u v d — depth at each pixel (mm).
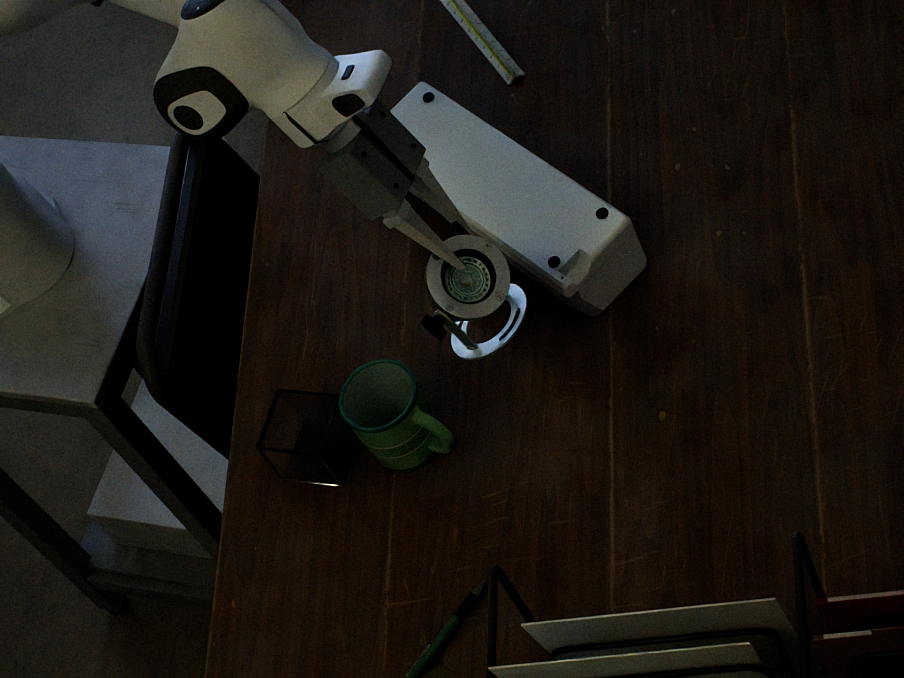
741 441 2101
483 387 2240
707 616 1652
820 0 2389
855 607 1631
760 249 2224
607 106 2403
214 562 2996
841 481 2041
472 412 2227
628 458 2133
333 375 2315
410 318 2324
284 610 2165
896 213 2194
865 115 2277
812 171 2259
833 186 2239
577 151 2380
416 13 2587
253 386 2342
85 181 2638
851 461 2049
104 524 3007
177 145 2500
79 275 2551
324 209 2456
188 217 2473
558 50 2476
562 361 2226
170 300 2409
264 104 1953
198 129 1980
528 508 2138
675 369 2174
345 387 2162
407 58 2549
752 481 2072
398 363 2157
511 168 2273
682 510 2079
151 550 3043
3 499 2857
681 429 2132
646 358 2194
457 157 2307
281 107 1941
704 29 2421
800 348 2140
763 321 2172
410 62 2543
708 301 2208
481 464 2187
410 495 2194
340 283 2385
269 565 2202
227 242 2532
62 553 3003
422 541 2157
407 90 2519
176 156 2490
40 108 3873
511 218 2234
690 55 2406
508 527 2133
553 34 2493
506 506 2148
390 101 2518
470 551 2132
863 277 2163
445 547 2144
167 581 3011
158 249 2415
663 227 2281
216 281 2490
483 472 2180
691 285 2227
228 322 2495
